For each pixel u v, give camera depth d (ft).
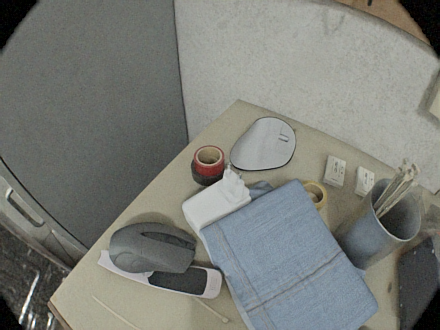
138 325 0.661
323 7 0.802
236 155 1.143
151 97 1.490
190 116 2.028
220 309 0.720
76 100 0.972
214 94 1.683
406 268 0.657
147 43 1.201
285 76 1.250
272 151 1.110
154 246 0.743
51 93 0.812
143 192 1.061
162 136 1.810
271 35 1.098
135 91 1.331
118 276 0.788
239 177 0.809
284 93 1.341
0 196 4.401
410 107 0.847
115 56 1.054
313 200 1.020
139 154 1.651
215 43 1.340
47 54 0.683
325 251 0.753
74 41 0.777
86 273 0.779
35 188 0.918
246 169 1.121
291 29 1.004
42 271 2.446
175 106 1.780
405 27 0.557
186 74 1.685
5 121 0.626
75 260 3.537
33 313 2.029
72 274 0.766
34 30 0.548
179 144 2.089
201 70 1.577
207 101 1.778
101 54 0.965
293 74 1.208
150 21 1.114
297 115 1.399
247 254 0.811
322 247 0.766
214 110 1.807
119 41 1.018
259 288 0.756
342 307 0.612
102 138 1.262
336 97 1.139
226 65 1.430
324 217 0.958
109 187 1.493
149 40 1.200
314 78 1.144
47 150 0.924
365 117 1.095
